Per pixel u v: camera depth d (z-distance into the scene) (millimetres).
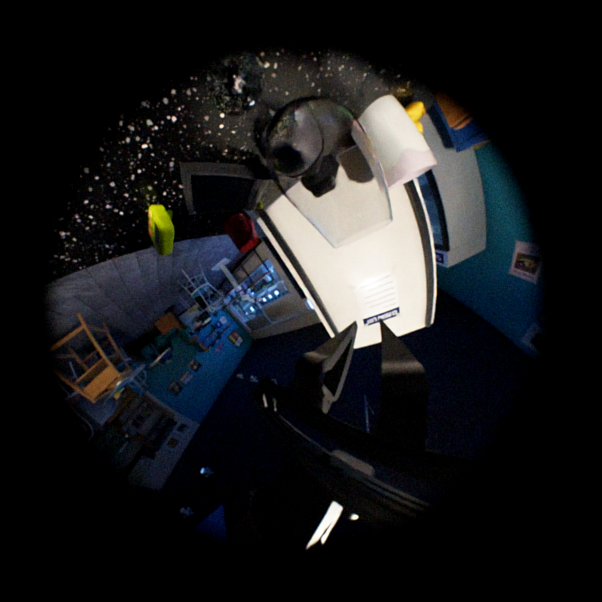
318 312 599
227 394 2827
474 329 635
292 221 400
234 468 819
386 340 60
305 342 3209
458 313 964
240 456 1026
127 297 603
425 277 333
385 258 367
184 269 1323
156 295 1120
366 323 548
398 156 91
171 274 1127
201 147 58
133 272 532
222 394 2921
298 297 3352
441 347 934
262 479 642
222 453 1102
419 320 434
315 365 64
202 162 77
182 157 54
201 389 2605
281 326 4262
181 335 2376
